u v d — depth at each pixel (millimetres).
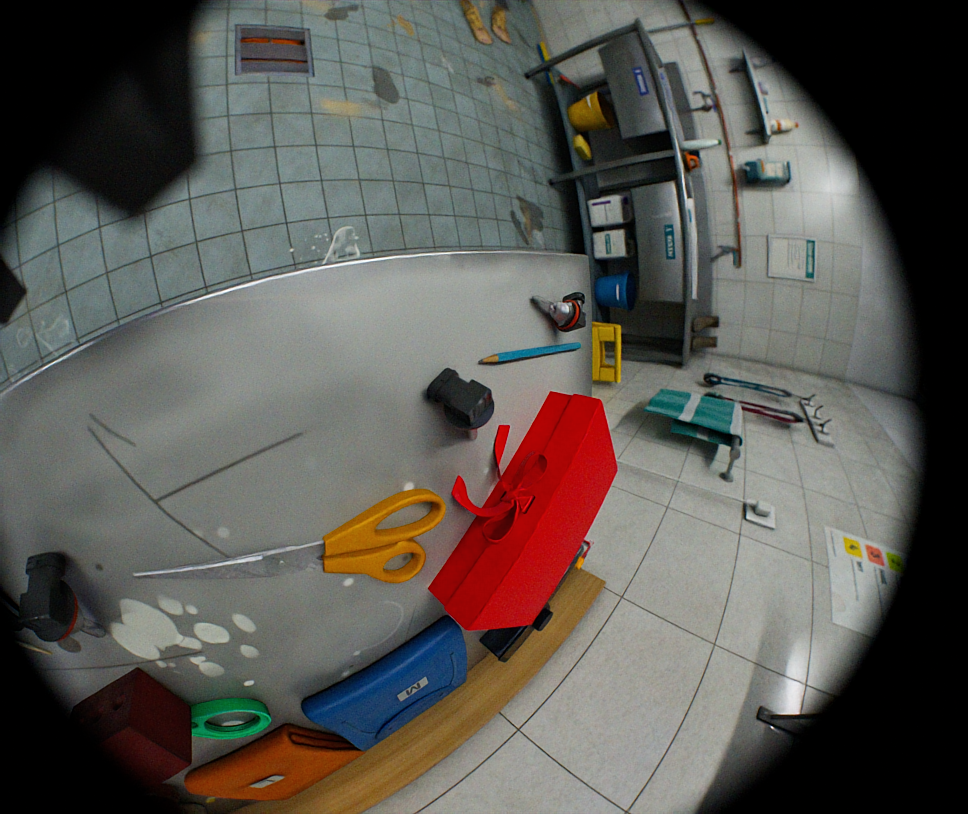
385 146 841
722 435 653
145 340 80
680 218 1026
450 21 717
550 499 212
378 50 637
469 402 163
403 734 261
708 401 783
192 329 93
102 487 73
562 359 280
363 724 187
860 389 637
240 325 106
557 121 1407
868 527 220
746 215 956
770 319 1093
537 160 1369
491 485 248
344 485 158
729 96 601
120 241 423
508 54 994
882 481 260
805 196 594
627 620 373
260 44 396
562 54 874
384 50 650
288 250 770
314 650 165
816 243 662
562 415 252
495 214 1270
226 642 120
